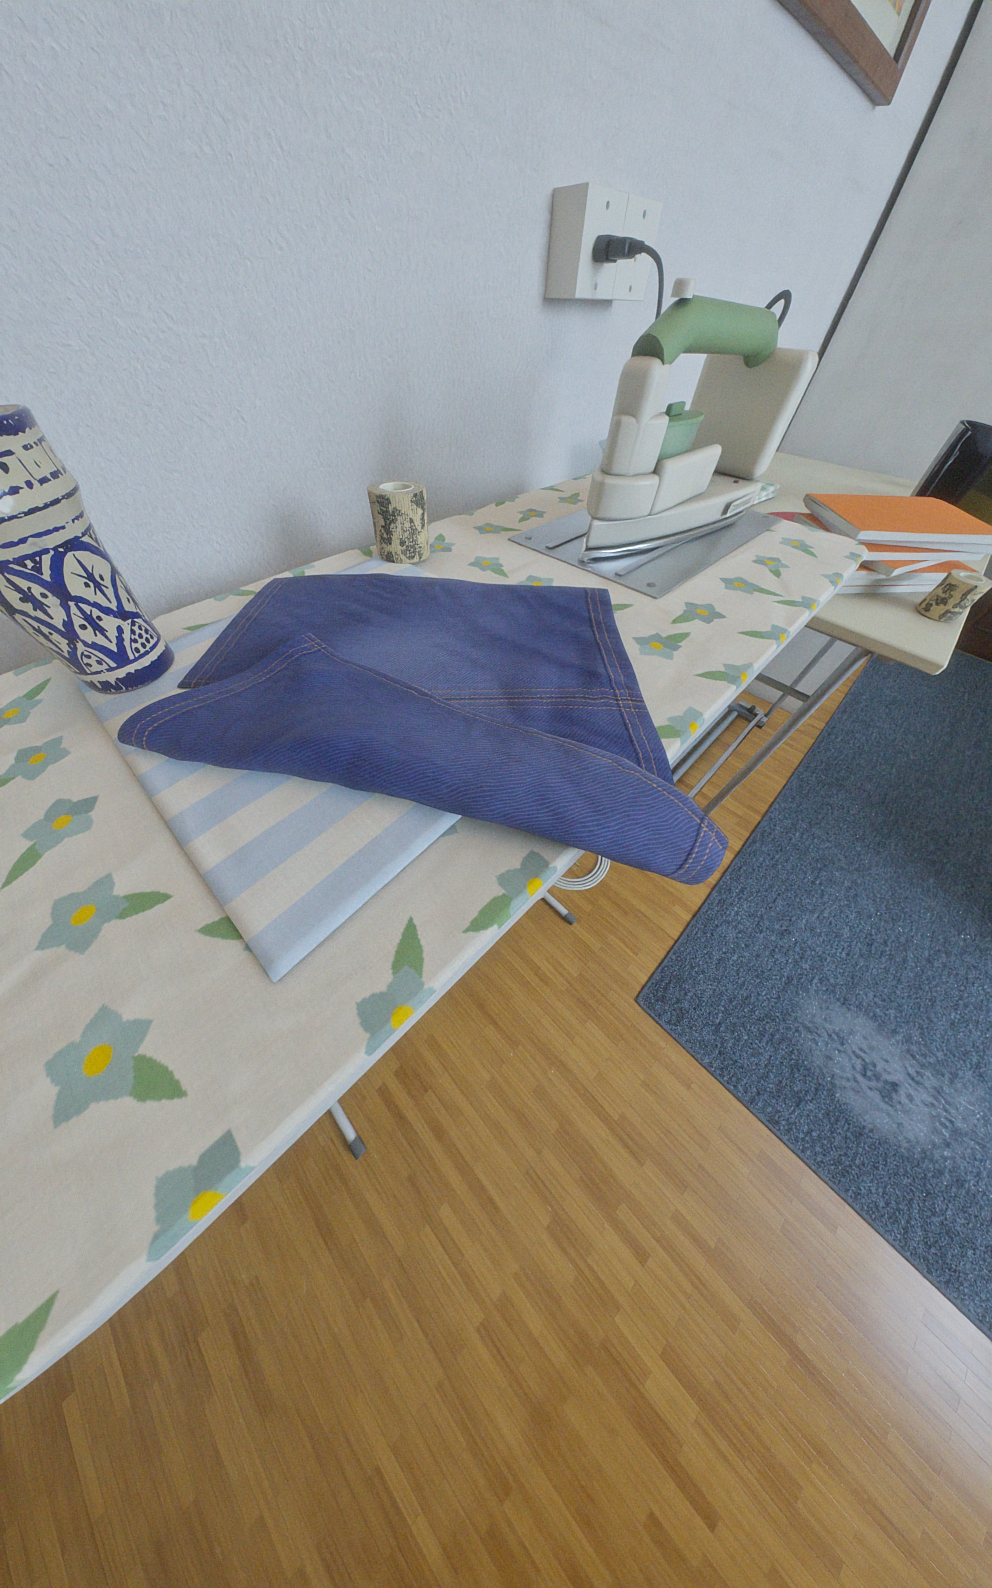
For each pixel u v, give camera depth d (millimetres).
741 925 966
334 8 206
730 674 228
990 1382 526
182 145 207
